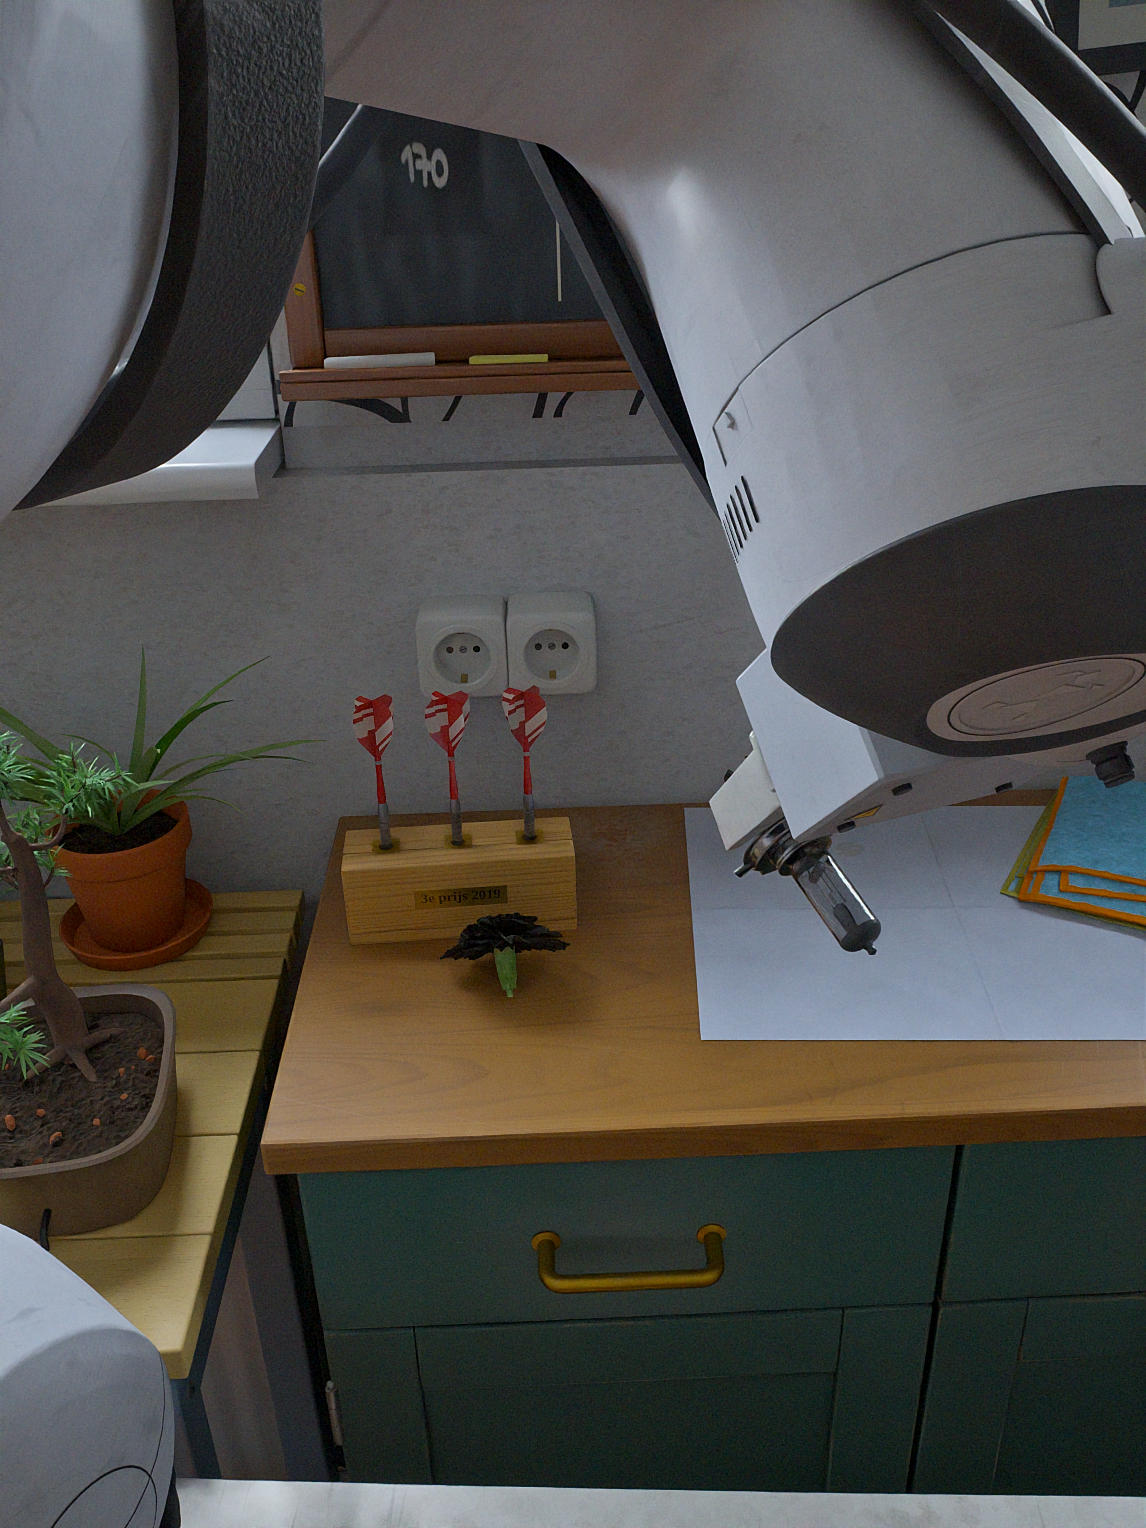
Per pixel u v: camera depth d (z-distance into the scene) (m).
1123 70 0.823
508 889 0.874
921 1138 0.735
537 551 0.957
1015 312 0.226
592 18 0.235
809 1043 0.784
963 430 0.223
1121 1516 0.641
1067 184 0.232
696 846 0.982
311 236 0.855
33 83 0.103
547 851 0.871
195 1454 0.745
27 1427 0.284
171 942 0.990
